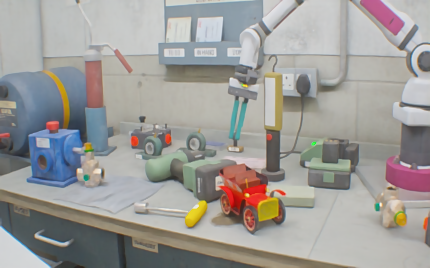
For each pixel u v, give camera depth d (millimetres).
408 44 991
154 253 956
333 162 1093
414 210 929
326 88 1395
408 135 1023
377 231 839
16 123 1504
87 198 1059
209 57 1511
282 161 1346
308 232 852
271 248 792
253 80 1067
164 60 1598
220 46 1485
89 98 1449
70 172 1180
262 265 798
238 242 820
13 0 1779
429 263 701
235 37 1507
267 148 1163
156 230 900
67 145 1146
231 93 1139
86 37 1825
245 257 812
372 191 1032
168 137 1544
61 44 1901
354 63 1340
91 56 1419
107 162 1378
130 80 1752
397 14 994
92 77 1434
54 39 1917
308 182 1105
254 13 1461
